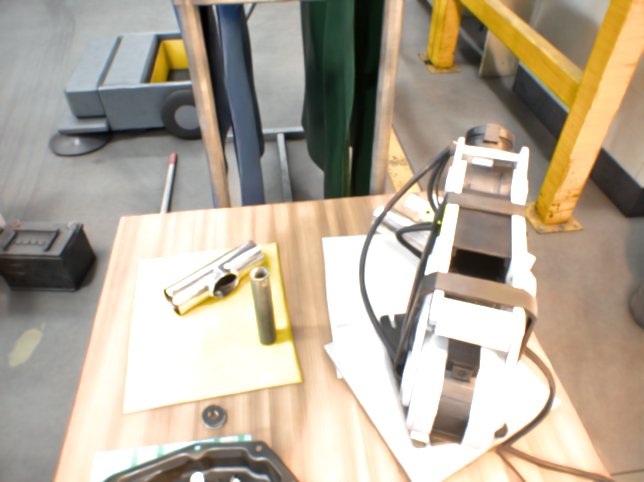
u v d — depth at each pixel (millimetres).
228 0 782
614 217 1942
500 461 636
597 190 2069
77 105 2225
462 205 479
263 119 2498
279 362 740
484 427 362
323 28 1407
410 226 543
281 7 3717
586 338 1522
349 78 1064
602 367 1448
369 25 1213
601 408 1353
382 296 835
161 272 875
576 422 675
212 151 960
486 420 364
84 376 726
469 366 370
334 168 1441
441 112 2551
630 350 1491
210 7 1718
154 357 747
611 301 1630
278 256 905
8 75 2865
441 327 356
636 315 1544
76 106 2227
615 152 1958
